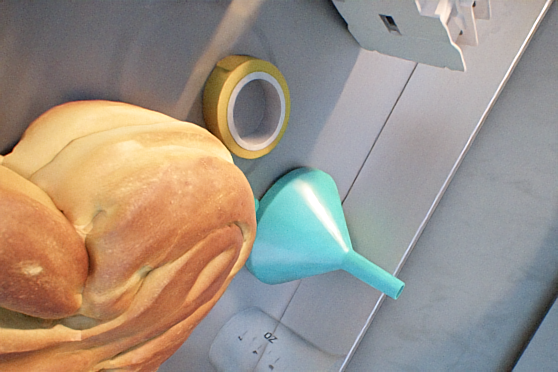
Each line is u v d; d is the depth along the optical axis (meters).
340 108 0.229
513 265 0.254
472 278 0.264
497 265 0.258
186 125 0.117
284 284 0.286
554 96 0.257
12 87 0.093
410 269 0.283
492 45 0.263
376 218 0.284
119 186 0.094
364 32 0.189
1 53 0.089
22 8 0.088
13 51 0.090
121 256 0.096
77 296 0.097
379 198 0.286
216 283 0.138
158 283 0.112
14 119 0.097
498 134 0.269
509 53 0.256
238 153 0.158
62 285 0.088
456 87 0.270
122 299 0.104
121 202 0.094
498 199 0.264
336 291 0.291
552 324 0.232
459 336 0.263
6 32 0.088
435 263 0.276
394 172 0.283
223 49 0.139
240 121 0.164
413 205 0.272
